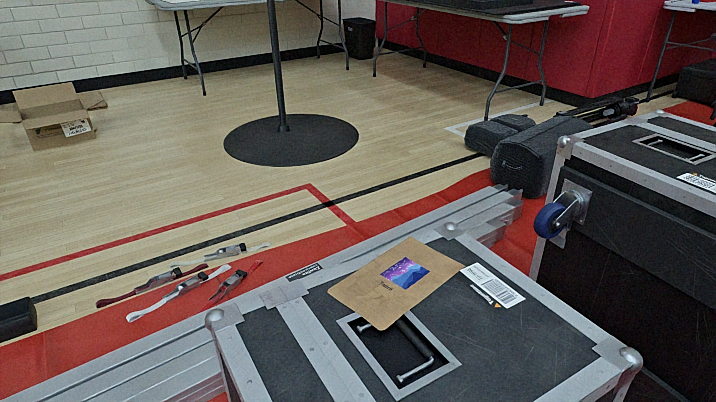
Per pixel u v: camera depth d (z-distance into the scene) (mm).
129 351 1394
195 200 2365
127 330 1591
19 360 1483
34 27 3665
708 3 3157
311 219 2196
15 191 2469
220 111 3547
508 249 1971
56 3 3677
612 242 1137
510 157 2298
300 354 642
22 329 1567
